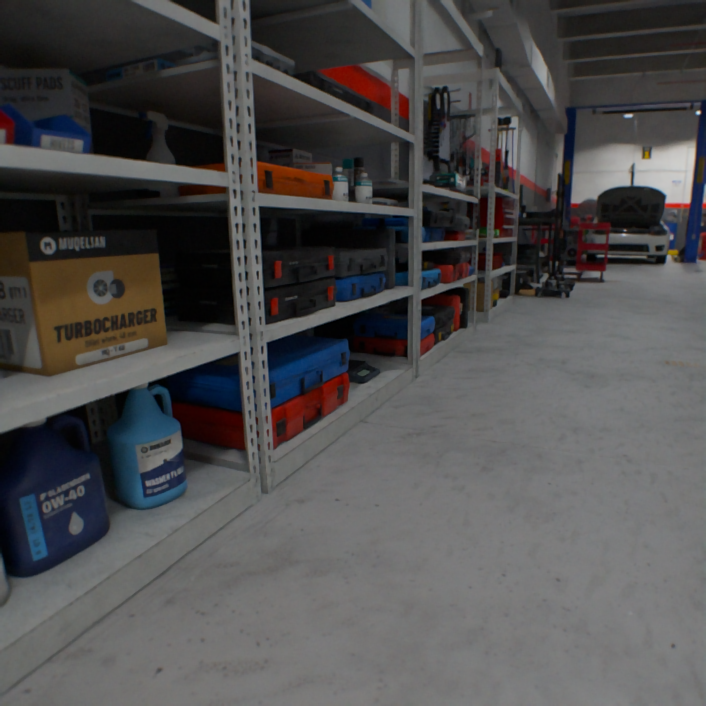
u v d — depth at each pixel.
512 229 4.881
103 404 1.562
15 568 0.926
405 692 0.792
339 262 1.800
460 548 1.167
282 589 1.034
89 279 0.982
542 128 11.181
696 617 0.931
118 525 1.125
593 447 1.703
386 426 1.909
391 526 1.260
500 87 6.827
